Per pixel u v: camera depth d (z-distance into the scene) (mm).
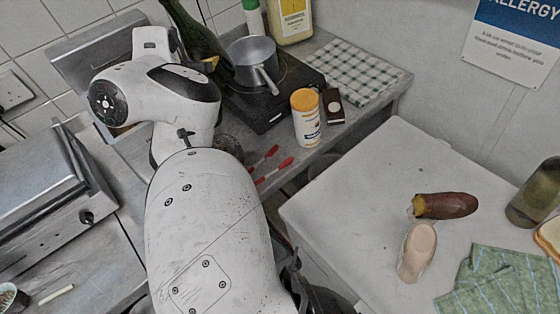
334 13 1216
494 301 642
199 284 214
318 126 888
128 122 458
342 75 1108
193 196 261
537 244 741
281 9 1139
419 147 952
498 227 779
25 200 722
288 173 901
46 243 783
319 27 1318
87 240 840
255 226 261
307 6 1165
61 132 871
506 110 901
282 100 981
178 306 215
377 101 1019
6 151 829
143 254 796
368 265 762
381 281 736
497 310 634
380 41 1119
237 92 1030
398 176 900
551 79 769
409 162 924
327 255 789
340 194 888
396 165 923
